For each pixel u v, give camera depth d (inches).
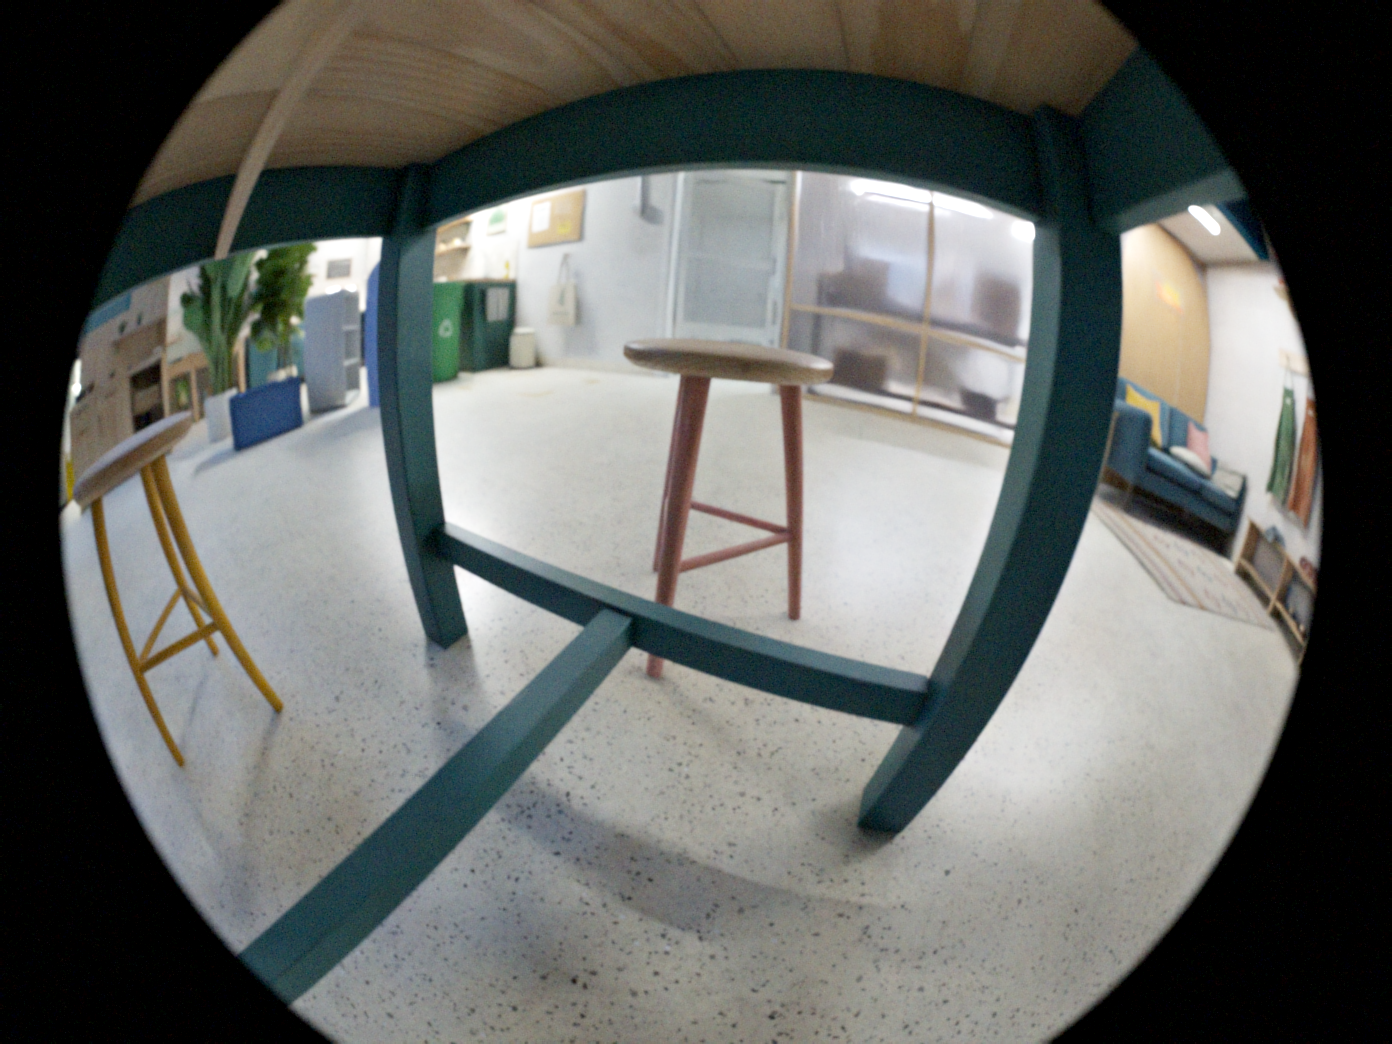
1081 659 24.26
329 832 10.03
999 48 3.47
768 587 35.18
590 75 9.25
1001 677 10.79
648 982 8.48
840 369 126.95
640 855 14.40
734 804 17.31
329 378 86.84
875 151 8.64
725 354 18.93
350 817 11.49
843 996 7.20
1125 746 14.31
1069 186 5.48
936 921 9.60
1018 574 9.78
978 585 11.80
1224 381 40.82
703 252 129.00
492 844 13.39
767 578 36.42
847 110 8.36
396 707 19.03
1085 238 5.90
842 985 7.76
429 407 20.34
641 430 77.00
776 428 86.79
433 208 15.13
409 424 19.28
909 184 9.08
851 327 239.10
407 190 13.96
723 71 9.04
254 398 58.78
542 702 12.96
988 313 101.88
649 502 48.90
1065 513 8.65
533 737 12.00
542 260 142.50
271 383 69.15
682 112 10.14
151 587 14.51
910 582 36.63
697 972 9.07
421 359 18.94
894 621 31.25
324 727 15.56
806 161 9.58
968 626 11.73
